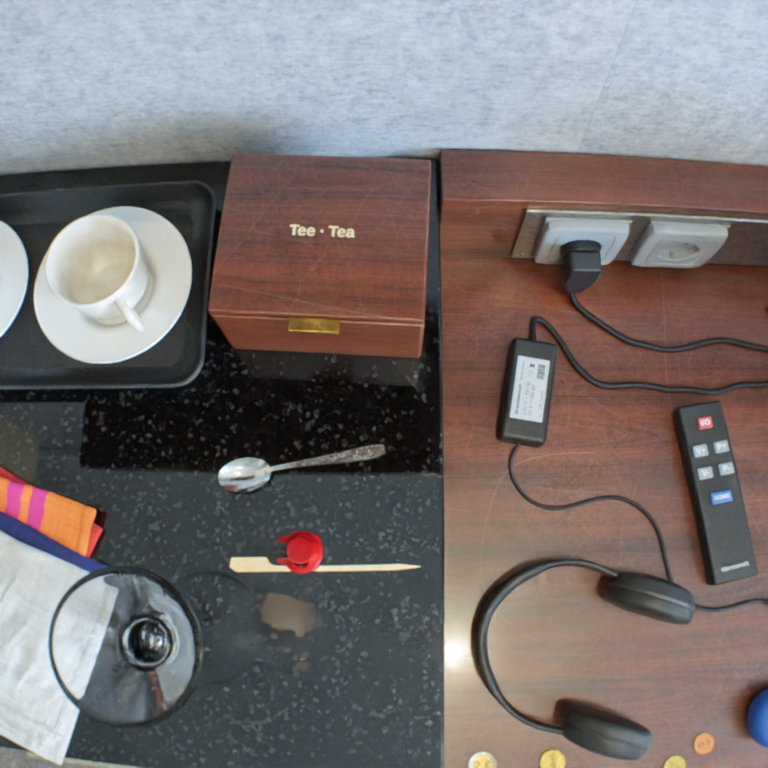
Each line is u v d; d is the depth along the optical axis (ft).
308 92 1.885
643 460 2.297
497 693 2.000
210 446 1.954
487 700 2.103
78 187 2.176
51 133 2.011
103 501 1.914
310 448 1.952
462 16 1.597
